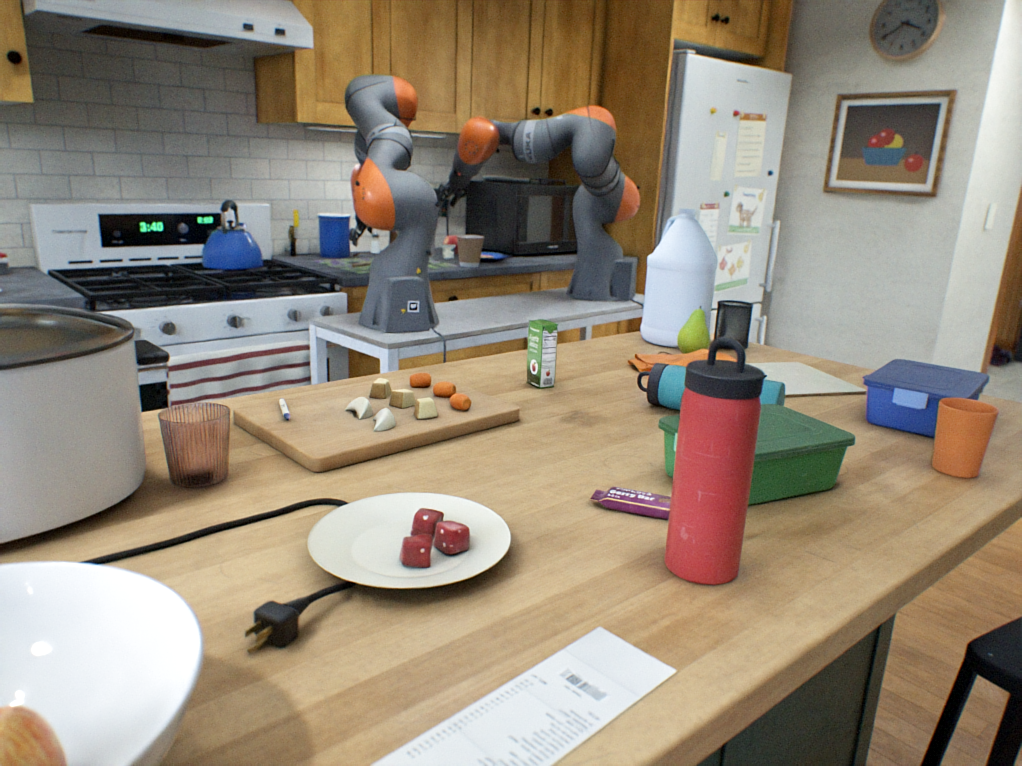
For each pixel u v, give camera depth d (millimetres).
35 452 751
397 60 2797
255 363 2287
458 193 2757
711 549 743
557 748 536
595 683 604
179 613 518
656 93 3265
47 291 2085
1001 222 3686
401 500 873
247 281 2456
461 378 1431
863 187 3641
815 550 835
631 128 3392
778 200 3992
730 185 3555
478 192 3392
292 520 852
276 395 1284
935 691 2056
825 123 3748
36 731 427
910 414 1221
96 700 517
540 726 556
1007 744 1377
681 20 3338
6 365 715
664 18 3179
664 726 563
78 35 2404
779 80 3609
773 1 3699
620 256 2894
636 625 684
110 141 2548
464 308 2615
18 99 2097
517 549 809
